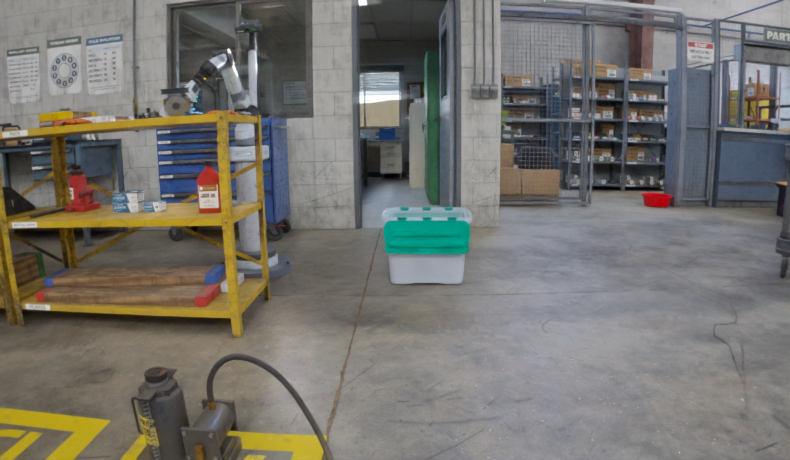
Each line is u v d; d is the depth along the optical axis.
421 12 6.985
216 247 3.672
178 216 1.961
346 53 4.078
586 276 2.839
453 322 2.178
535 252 3.446
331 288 2.678
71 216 2.019
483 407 1.472
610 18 5.174
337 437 1.320
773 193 5.526
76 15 3.970
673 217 4.873
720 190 5.523
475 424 1.381
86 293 2.019
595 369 1.687
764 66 9.177
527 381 1.626
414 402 1.511
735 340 1.840
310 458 1.220
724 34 9.064
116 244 3.784
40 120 2.019
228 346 1.909
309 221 4.358
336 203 4.328
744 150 5.424
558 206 5.642
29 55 4.029
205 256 3.390
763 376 1.525
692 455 1.153
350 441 1.302
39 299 2.008
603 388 1.549
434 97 5.546
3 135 1.829
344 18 4.020
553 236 3.979
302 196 4.315
